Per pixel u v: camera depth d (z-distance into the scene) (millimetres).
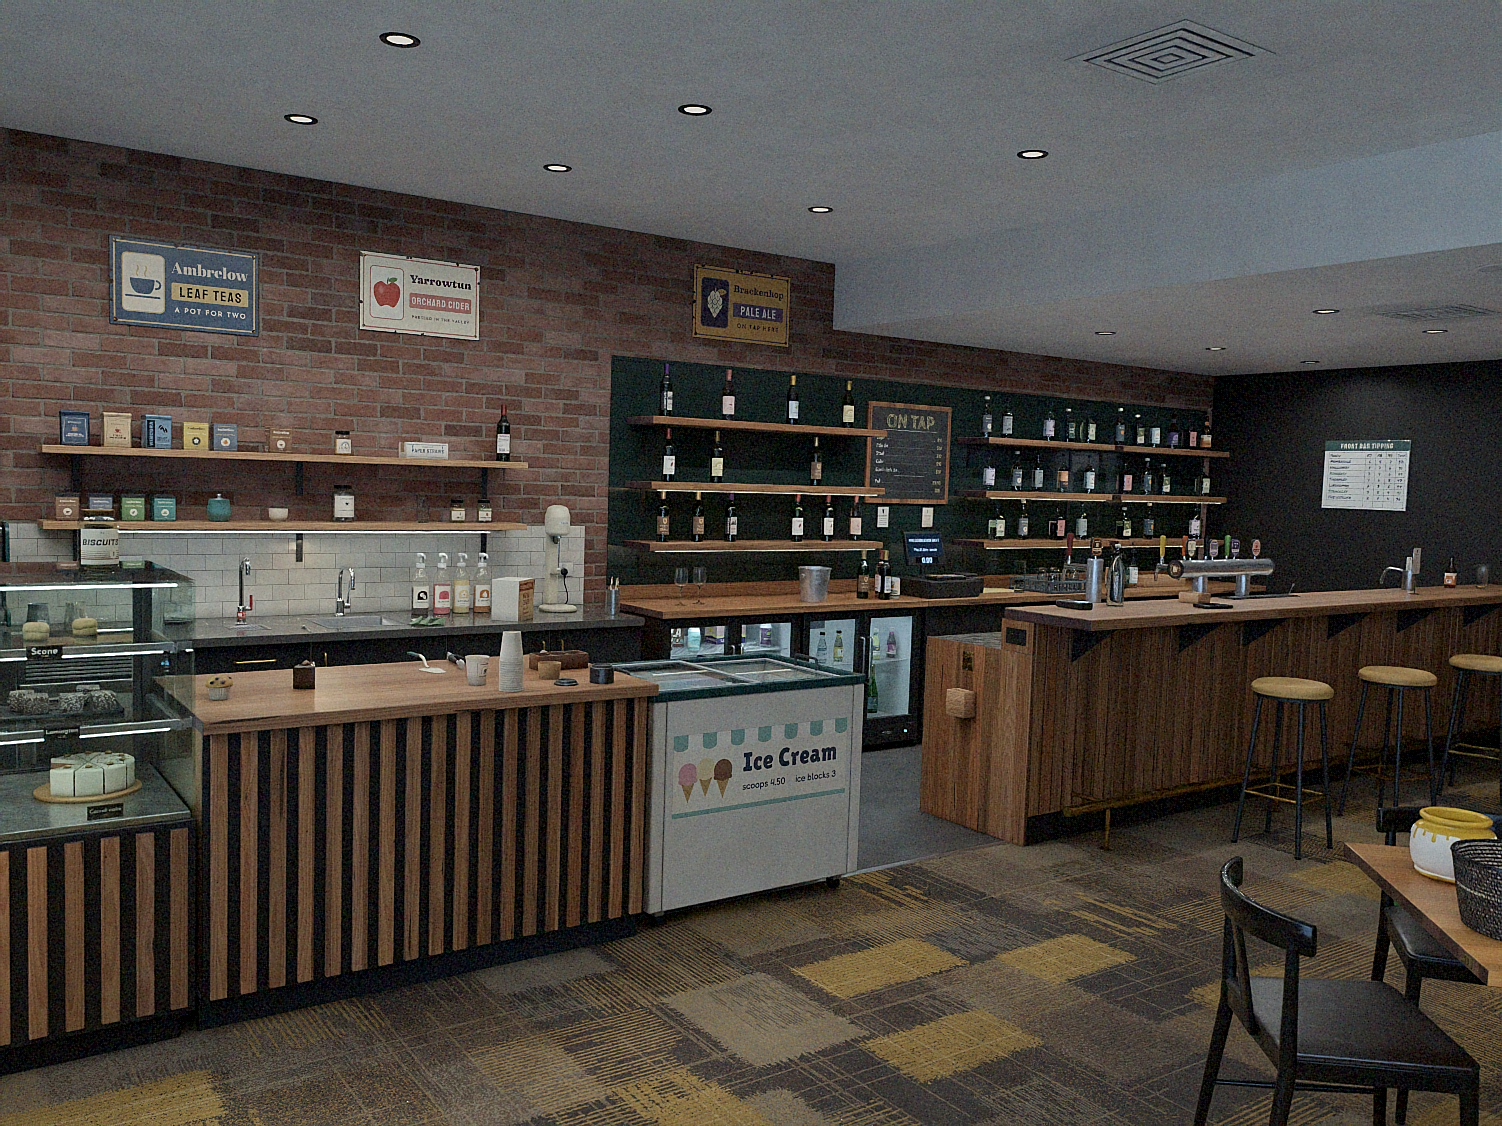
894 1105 3225
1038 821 5631
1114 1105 3265
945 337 7965
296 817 3583
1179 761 6192
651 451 7038
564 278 6653
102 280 5396
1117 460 9398
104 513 3457
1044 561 9018
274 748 3514
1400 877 2909
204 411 5674
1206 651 6249
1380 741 7310
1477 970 2400
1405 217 4812
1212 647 6275
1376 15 3485
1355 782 7045
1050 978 4090
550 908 4066
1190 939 4490
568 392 6719
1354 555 9096
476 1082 3277
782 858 4674
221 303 5672
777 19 3645
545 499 6691
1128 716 5929
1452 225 4670
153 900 3356
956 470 8434
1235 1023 3794
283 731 3525
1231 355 8503
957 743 5897
